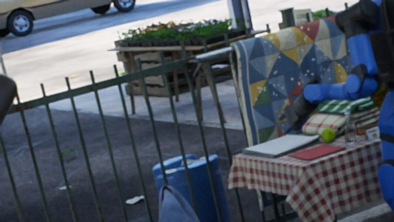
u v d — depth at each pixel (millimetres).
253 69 5454
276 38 5496
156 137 5435
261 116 5493
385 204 6221
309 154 4976
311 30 5587
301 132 5596
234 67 5455
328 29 5631
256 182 5180
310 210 4830
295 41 5542
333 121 5271
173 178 5694
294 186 4809
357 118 5282
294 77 5541
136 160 5393
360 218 6052
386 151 4845
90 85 5233
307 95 4661
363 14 4433
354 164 4929
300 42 5566
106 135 5303
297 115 4759
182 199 4737
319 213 4809
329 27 5635
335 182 4886
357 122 5295
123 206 5382
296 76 5542
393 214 6104
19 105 5073
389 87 4754
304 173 4806
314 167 4828
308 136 5286
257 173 5149
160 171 5829
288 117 4799
